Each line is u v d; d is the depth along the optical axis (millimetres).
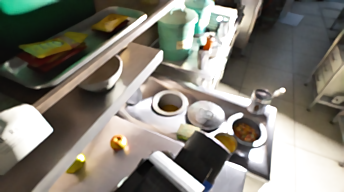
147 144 734
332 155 1646
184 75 1182
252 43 3011
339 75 1743
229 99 1000
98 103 348
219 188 623
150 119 896
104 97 360
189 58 1214
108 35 355
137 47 490
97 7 455
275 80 2362
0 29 275
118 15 388
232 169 669
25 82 235
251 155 774
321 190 1437
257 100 862
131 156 698
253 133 879
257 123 889
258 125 883
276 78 2391
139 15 401
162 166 183
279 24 3540
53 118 322
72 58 299
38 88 251
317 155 1643
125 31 340
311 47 2959
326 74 1885
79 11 374
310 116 1956
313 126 1865
